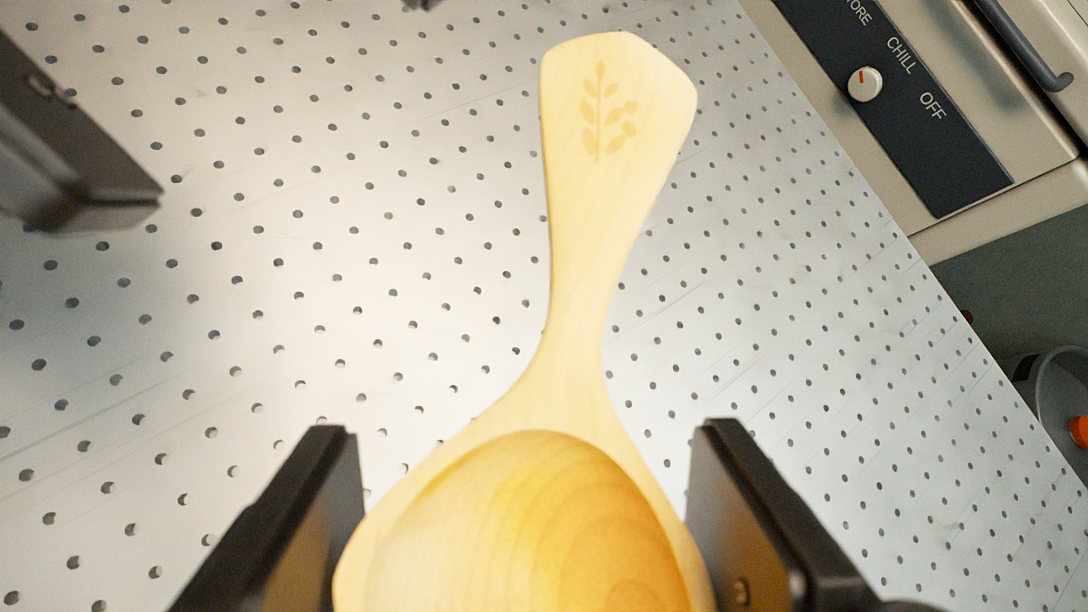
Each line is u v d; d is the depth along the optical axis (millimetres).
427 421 352
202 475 303
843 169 563
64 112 73
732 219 492
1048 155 634
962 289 1511
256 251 348
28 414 286
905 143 740
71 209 60
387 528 83
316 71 399
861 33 716
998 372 550
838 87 775
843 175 560
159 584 283
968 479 493
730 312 460
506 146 434
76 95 340
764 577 69
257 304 339
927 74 682
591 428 98
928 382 513
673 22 543
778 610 65
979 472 500
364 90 407
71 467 285
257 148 369
